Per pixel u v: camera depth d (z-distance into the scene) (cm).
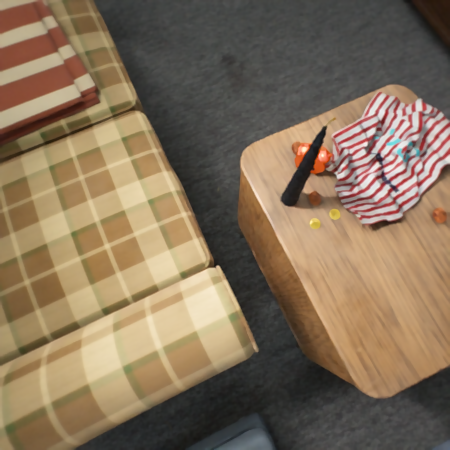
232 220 115.5
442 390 100.4
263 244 74.1
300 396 100.1
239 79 131.6
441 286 52.6
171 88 130.7
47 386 48.5
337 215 55.8
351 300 52.1
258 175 58.1
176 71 132.9
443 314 51.5
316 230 55.3
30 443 47.4
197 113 127.4
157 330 50.6
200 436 97.3
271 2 142.2
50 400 47.8
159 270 68.9
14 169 74.9
